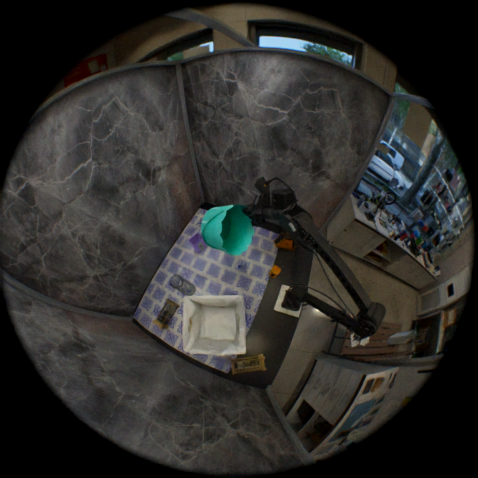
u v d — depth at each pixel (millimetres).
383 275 1455
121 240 502
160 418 91
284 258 864
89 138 182
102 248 405
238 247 569
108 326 381
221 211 450
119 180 391
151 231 688
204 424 124
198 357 555
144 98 266
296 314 671
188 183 849
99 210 349
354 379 358
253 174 733
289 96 311
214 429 110
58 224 184
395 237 973
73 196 221
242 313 512
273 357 554
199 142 659
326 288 1470
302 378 899
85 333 209
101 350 209
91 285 359
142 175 494
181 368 435
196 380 382
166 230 815
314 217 791
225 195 970
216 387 375
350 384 350
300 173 603
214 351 434
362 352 645
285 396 782
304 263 842
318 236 355
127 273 580
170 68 225
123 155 354
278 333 628
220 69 264
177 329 634
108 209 390
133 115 283
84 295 317
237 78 298
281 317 676
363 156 354
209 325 647
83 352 129
